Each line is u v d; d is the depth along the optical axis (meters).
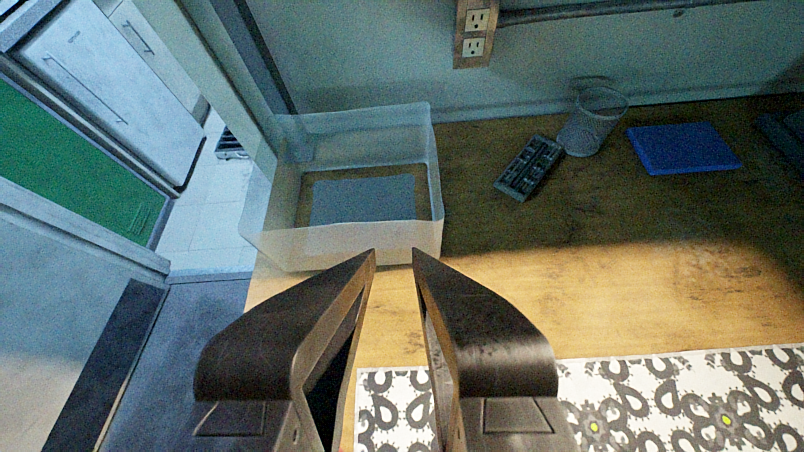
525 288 0.452
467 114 0.636
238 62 0.513
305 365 0.061
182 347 1.319
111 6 1.409
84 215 1.238
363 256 0.116
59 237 1.058
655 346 0.402
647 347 0.402
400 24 0.472
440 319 0.069
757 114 0.595
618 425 0.361
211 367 0.056
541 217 0.510
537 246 0.484
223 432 0.051
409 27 0.477
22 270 0.925
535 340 0.058
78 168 1.229
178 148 1.719
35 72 1.104
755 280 0.436
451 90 0.582
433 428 0.371
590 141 0.534
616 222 0.497
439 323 0.071
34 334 0.954
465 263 0.478
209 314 1.386
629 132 0.578
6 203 0.918
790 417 0.355
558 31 0.494
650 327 0.414
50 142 1.139
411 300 0.454
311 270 0.489
